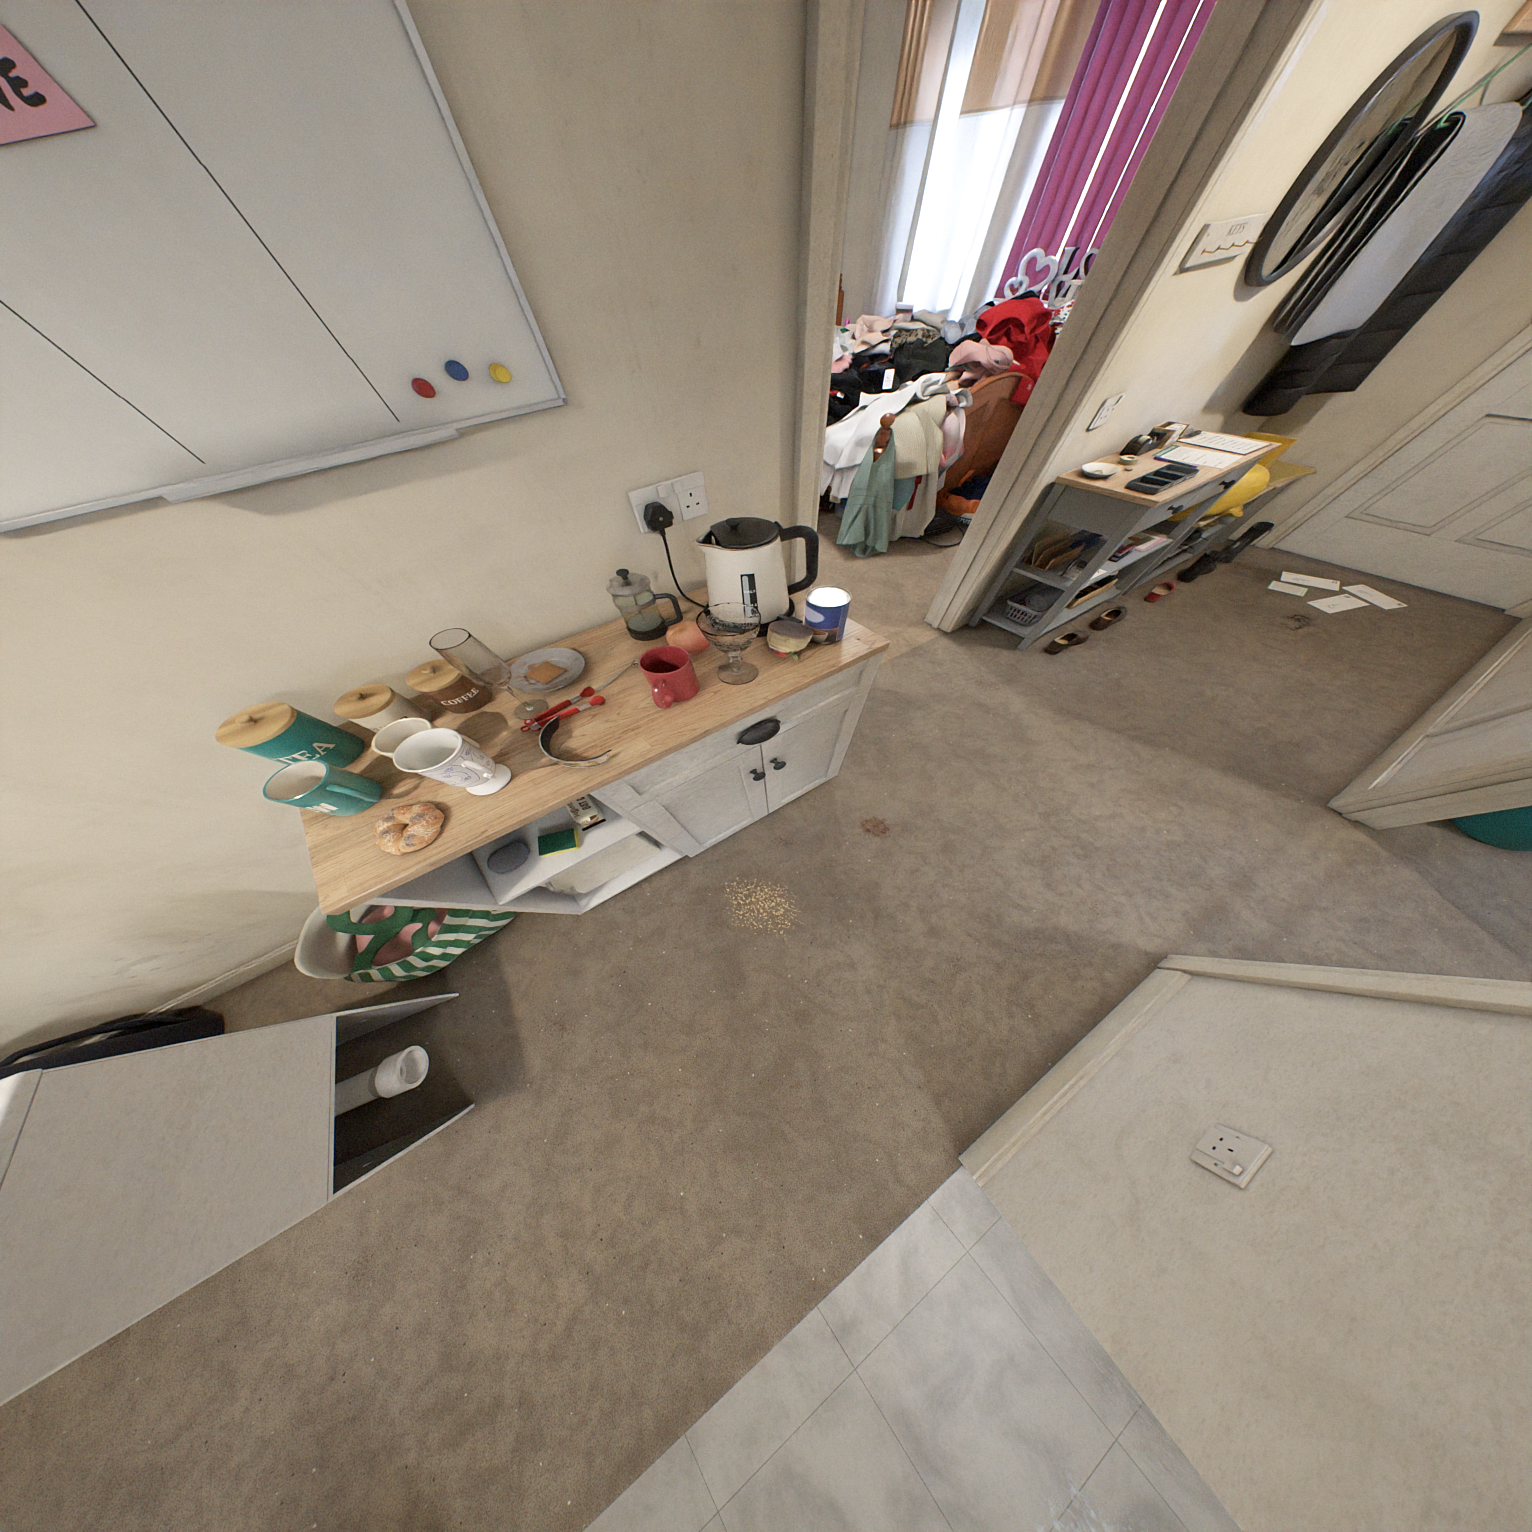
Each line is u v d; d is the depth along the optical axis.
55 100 0.286
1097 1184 0.722
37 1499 0.757
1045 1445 0.726
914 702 1.775
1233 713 1.636
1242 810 1.395
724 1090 1.043
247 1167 0.646
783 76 0.445
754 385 0.678
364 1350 0.835
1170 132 0.792
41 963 0.849
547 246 0.454
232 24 0.297
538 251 0.453
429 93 0.352
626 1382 0.792
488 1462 0.750
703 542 0.701
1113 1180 0.713
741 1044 1.097
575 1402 0.783
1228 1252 0.544
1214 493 1.500
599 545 0.758
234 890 0.965
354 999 1.220
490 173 0.401
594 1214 0.928
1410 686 1.660
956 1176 0.928
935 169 2.299
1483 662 1.677
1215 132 0.761
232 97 0.315
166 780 0.691
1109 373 1.094
